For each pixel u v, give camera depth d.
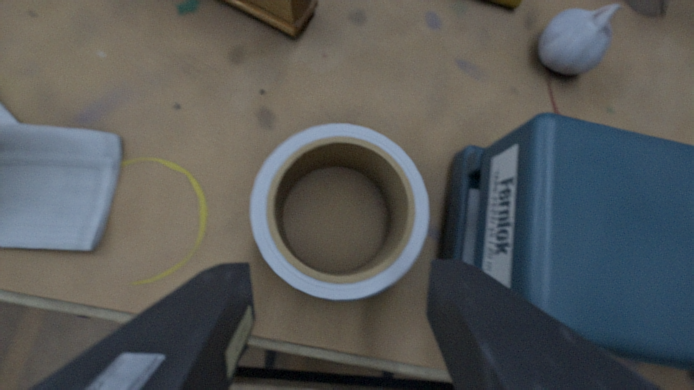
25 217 0.188
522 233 0.128
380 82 0.242
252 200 0.163
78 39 0.223
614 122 0.257
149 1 0.236
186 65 0.227
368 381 0.281
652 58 0.278
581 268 0.119
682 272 0.123
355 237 0.212
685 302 0.120
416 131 0.235
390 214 0.213
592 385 0.062
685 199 0.131
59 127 0.195
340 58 0.243
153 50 0.227
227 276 0.099
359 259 0.209
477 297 0.089
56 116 0.208
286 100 0.230
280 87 0.232
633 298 0.118
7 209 0.184
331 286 0.157
